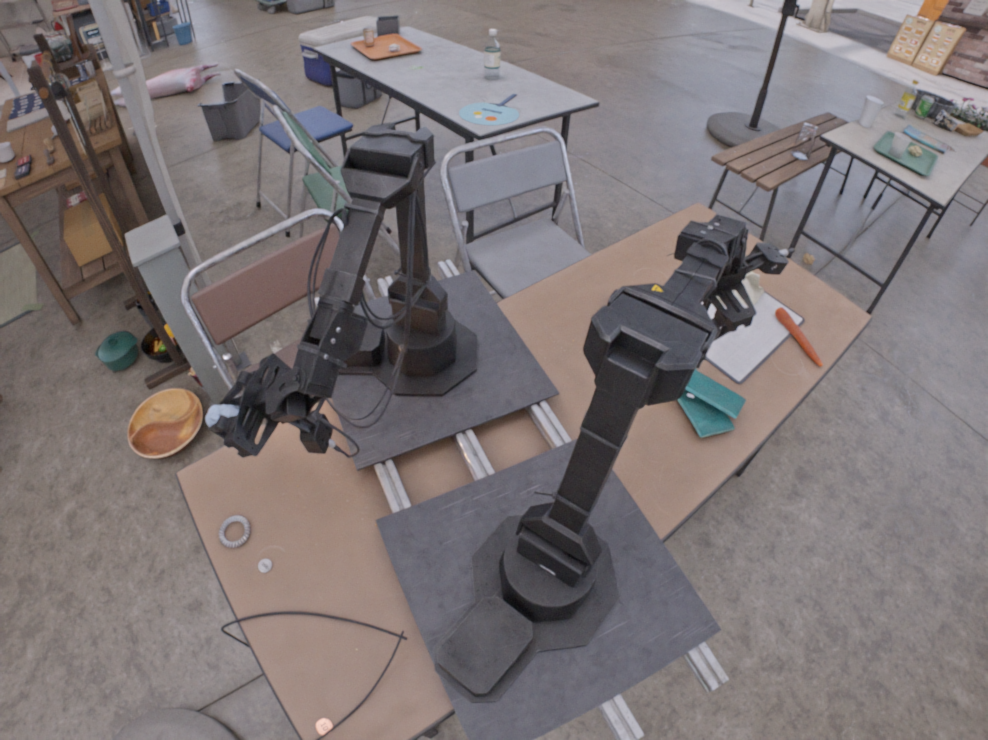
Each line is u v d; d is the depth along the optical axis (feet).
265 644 2.199
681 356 1.361
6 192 5.077
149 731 3.325
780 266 2.359
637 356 1.440
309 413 2.325
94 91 6.477
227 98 11.112
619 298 1.572
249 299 3.956
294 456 2.906
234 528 2.590
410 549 2.446
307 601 2.358
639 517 2.569
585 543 1.870
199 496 2.701
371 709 2.036
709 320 1.556
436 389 3.063
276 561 2.485
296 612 2.302
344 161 2.118
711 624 2.190
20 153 5.704
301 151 5.164
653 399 1.471
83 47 8.528
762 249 2.373
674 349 1.382
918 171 5.721
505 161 5.150
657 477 2.856
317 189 6.408
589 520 2.561
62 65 8.105
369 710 2.033
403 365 3.065
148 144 4.059
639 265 4.112
